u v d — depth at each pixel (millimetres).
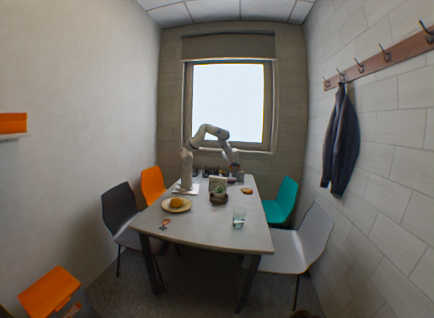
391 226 364
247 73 1695
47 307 307
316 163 1286
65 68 665
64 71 664
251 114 1774
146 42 1445
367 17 404
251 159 1759
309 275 957
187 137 1972
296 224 1548
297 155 1618
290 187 1342
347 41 650
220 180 1180
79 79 790
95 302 687
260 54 1492
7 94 368
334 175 871
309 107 1452
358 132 692
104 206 918
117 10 912
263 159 1725
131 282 959
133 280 984
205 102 1879
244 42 1505
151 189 1648
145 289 917
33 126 539
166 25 1624
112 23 917
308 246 786
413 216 263
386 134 464
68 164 791
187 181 1193
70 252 731
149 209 905
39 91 538
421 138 262
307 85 1451
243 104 1776
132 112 1429
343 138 813
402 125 357
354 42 585
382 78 441
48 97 602
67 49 635
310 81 1370
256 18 1384
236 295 897
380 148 509
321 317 546
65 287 444
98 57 898
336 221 838
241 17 1410
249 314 718
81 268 788
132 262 1182
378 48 411
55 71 604
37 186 573
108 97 1089
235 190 1251
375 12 339
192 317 718
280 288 901
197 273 1134
